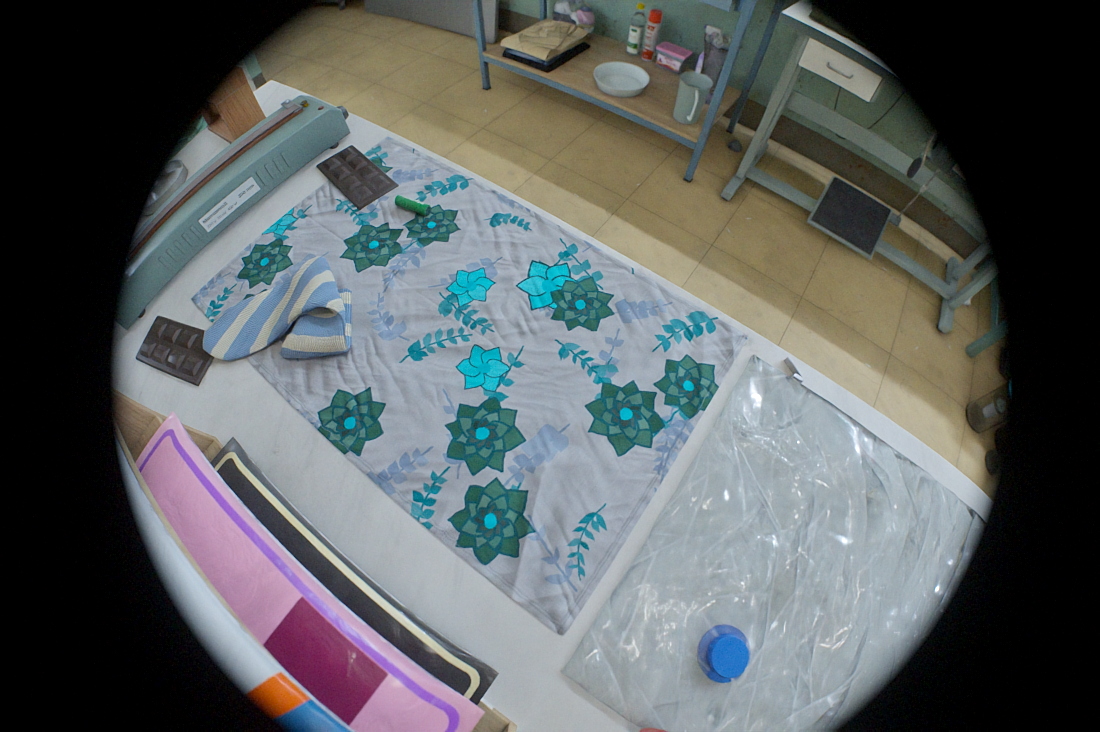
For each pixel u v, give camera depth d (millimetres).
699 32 1615
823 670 297
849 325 1391
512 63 1678
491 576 326
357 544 332
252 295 430
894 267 1522
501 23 2149
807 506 356
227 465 331
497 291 439
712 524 348
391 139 544
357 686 201
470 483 356
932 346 1372
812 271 1486
